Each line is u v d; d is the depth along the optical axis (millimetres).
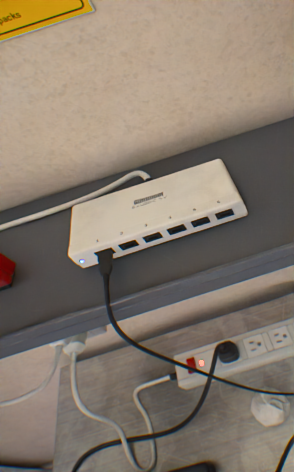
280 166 355
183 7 308
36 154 378
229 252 292
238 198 299
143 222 306
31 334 274
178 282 270
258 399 553
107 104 356
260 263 275
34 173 394
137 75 342
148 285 288
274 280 687
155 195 329
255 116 406
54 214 388
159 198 324
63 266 327
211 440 556
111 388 653
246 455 531
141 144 398
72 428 619
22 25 288
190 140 409
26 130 356
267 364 618
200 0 307
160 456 557
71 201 387
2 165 378
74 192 409
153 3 301
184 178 337
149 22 311
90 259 309
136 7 300
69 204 385
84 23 300
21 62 311
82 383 674
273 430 546
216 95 376
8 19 283
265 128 410
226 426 565
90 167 405
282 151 372
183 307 682
